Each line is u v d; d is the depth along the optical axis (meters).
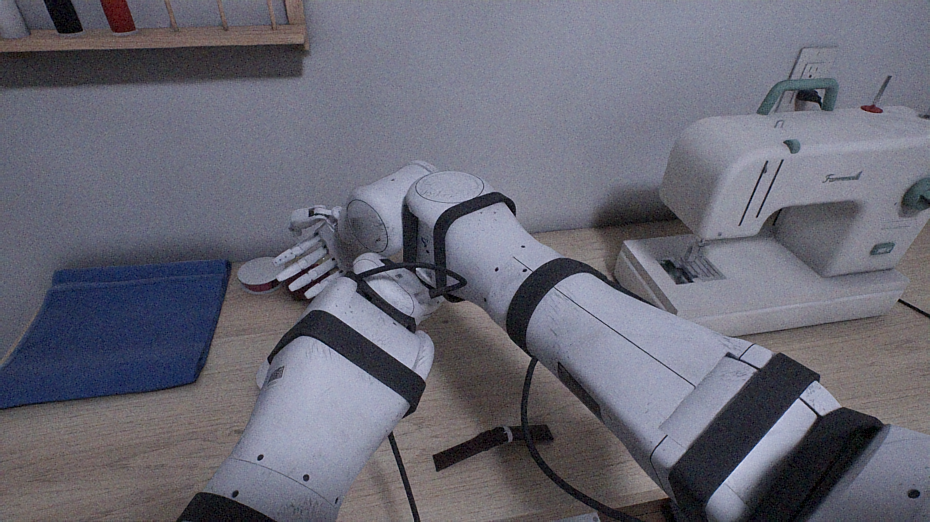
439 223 0.426
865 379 0.661
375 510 0.509
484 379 0.647
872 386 0.652
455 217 0.421
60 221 0.737
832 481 0.248
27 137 0.659
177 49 0.631
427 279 0.483
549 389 0.637
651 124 0.836
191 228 0.785
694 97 0.820
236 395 0.619
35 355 0.650
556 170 0.854
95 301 0.733
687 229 0.944
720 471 0.245
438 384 0.639
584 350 0.325
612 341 0.317
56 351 0.658
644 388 0.290
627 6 0.709
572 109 0.790
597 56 0.745
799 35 0.790
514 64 0.728
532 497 0.524
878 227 0.661
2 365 0.632
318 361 0.321
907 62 0.861
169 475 0.535
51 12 0.541
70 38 0.551
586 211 0.921
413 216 0.461
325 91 0.698
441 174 0.484
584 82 0.766
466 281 0.422
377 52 0.680
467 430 0.586
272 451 0.290
